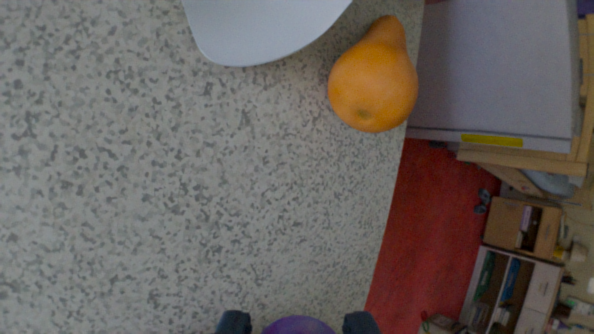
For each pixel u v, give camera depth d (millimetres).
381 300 1719
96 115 144
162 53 161
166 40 161
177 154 175
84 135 141
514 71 694
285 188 229
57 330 137
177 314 185
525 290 2592
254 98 203
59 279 138
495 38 683
